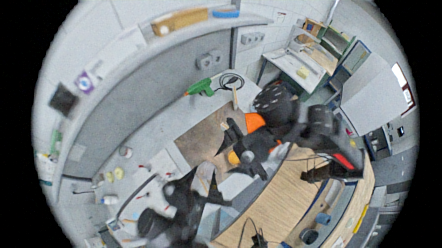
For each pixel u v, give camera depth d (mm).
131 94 400
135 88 396
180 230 113
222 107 639
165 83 516
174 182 149
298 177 509
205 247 105
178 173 479
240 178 495
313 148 151
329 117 125
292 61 883
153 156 522
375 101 390
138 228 82
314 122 136
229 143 241
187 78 600
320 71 881
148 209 116
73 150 188
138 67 334
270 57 874
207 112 627
